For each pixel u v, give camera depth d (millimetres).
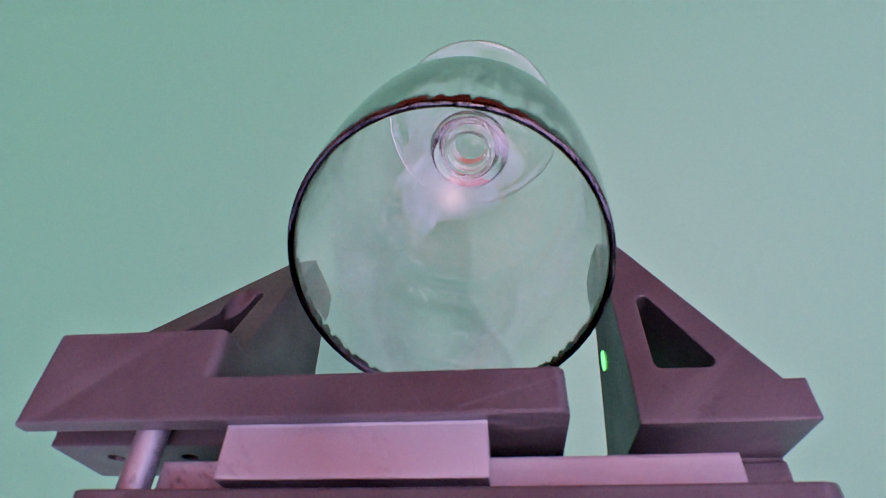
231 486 79
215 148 313
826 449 274
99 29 327
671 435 102
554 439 83
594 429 281
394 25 319
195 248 304
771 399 98
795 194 294
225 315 115
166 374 87
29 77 325
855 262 287
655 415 98
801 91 303
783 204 294
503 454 89
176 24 326
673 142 302
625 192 299
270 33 322
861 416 276
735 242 292
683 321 111
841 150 297
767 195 295
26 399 296
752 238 292
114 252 306
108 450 92
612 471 77
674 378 103
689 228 294
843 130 298
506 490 69
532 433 82
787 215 293
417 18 319
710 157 299
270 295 118
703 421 97
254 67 319
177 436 90
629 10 314
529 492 69
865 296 285
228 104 316
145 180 312
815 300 286
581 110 307
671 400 100
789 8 310
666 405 99
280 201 306
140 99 319
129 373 87
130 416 82
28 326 302
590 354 287
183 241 305
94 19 329
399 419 79
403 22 319
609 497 67
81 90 322
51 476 289
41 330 301
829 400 278
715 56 308
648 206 297
